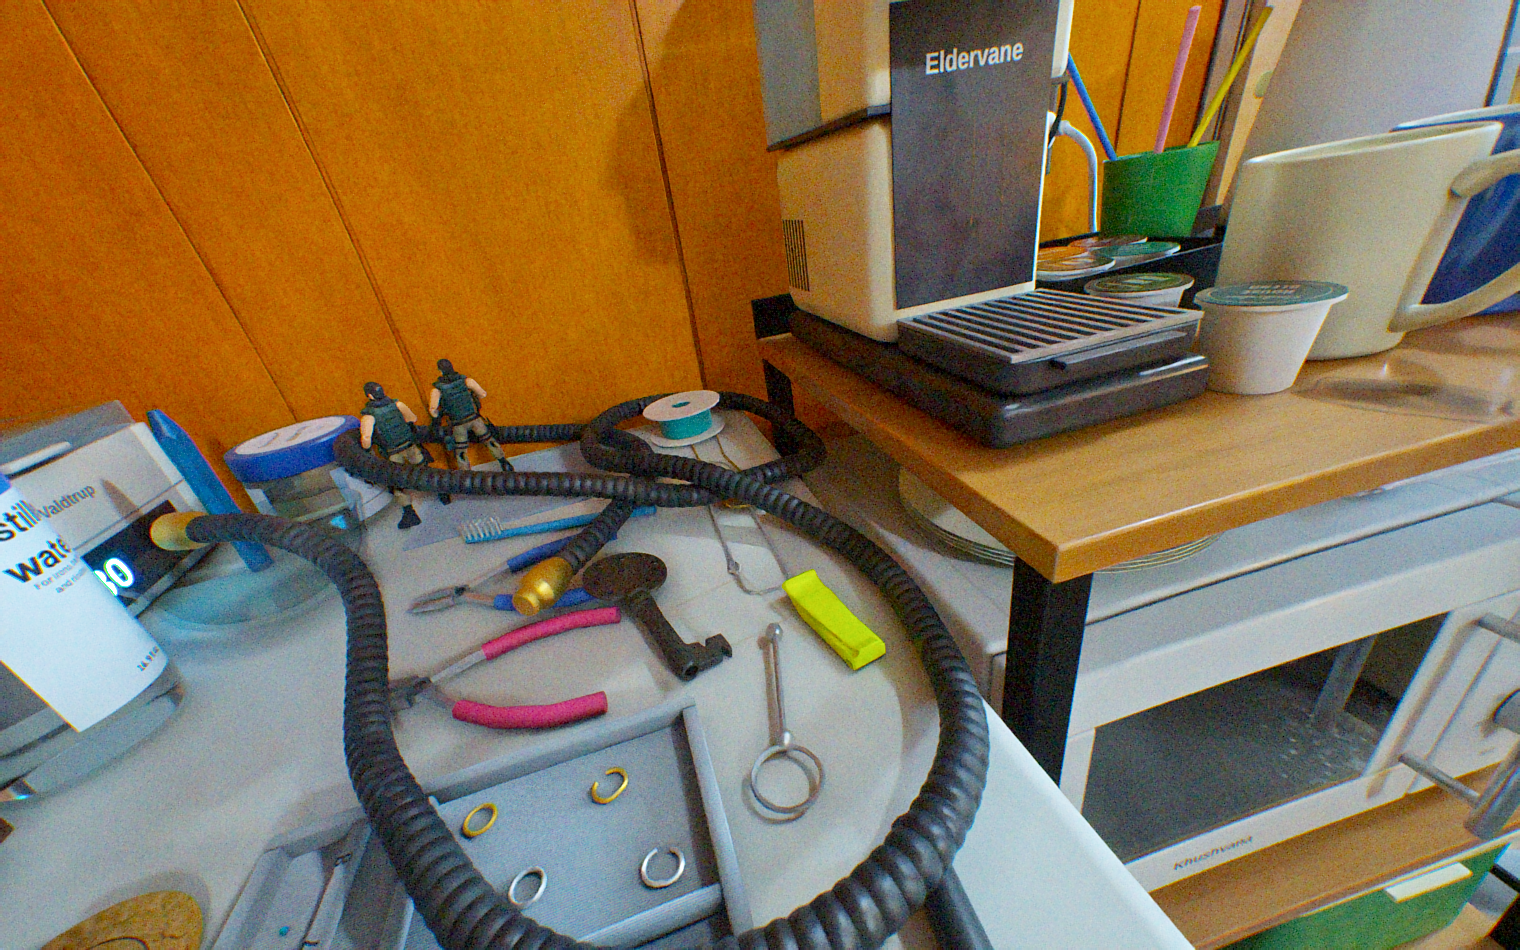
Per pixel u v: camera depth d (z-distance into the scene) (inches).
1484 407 9.21
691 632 10.71
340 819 7.76
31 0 13.99
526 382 20.30
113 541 13.89
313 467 15.62
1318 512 13.86
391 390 19.27
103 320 16.69
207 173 15.91
